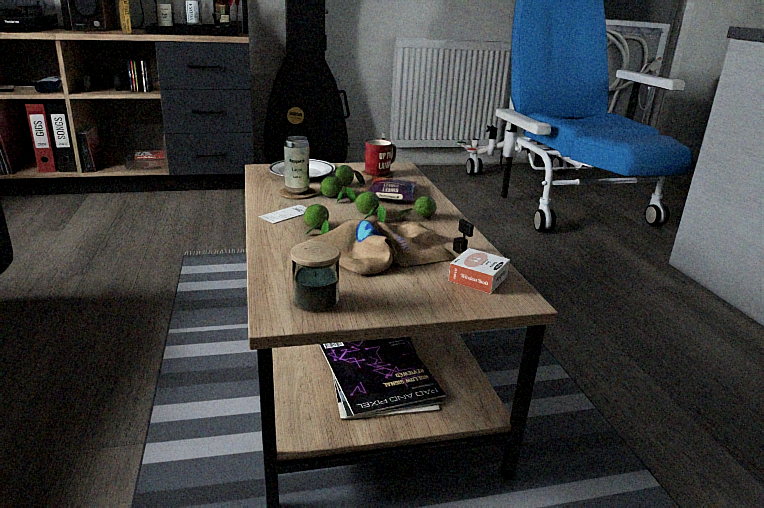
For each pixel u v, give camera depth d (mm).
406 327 958
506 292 1080
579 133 2403
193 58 2498
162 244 2214
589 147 2302
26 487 1118
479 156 3489
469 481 1188
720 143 1984
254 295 1024
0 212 1625
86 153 2593
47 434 1255
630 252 2360
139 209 2545
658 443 1323
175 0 2785
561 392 1476
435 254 1201
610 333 1765
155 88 2693
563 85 2799
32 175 2568
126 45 2796
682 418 1408
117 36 2392
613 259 2286
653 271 2199
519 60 2748
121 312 1742
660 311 1909
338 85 3140
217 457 1215
